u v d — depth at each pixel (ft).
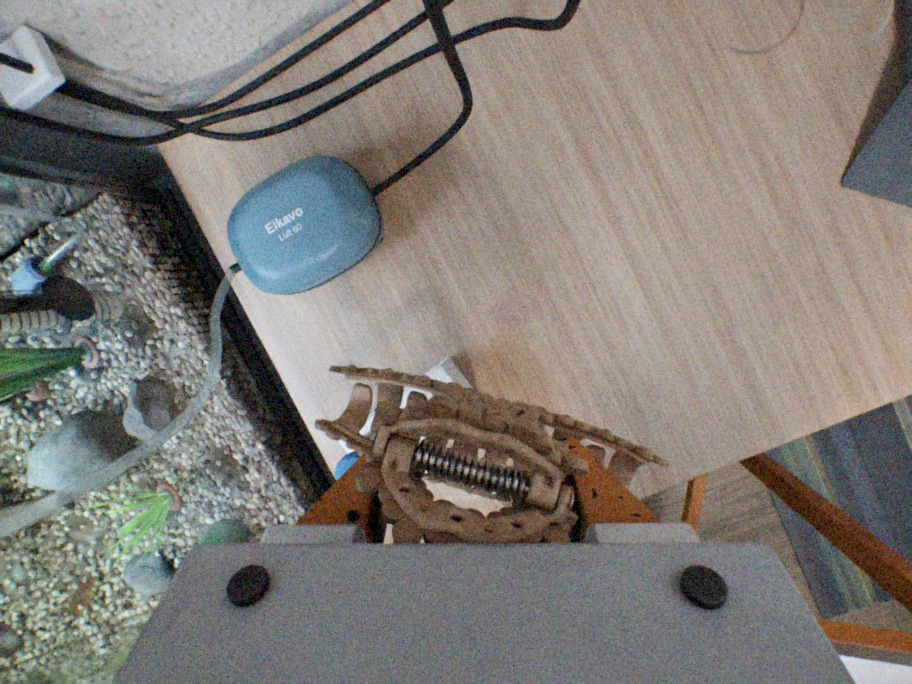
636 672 0.193
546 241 1.025
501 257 1.044
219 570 0.245
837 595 3.479
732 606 0.214
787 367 0.991
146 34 0.902
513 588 0.228
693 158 0.959
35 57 0.766
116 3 0.811
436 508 0.282
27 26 0.772
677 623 0.209
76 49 0.858
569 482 0.381
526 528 0.281
